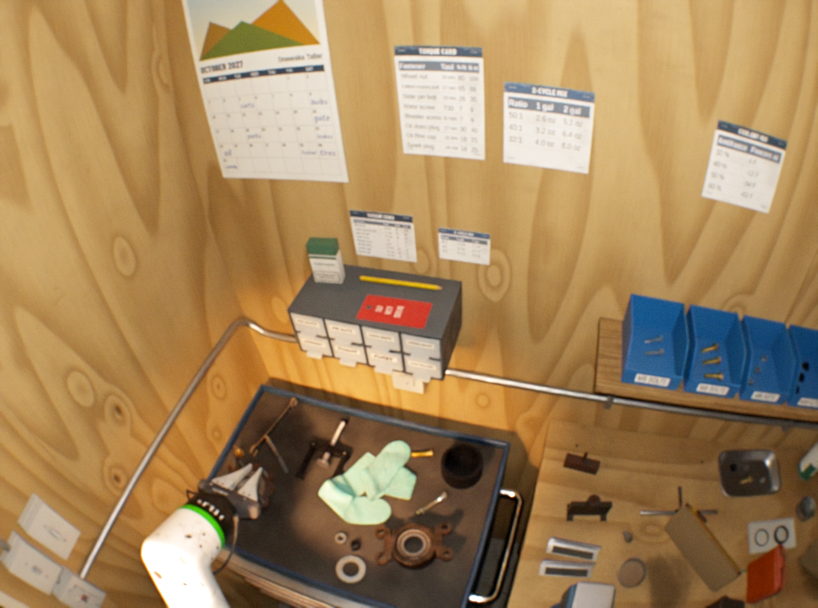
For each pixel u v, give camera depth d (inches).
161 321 35.58
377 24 24.11
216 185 36.40
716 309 28.56
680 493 34.59
